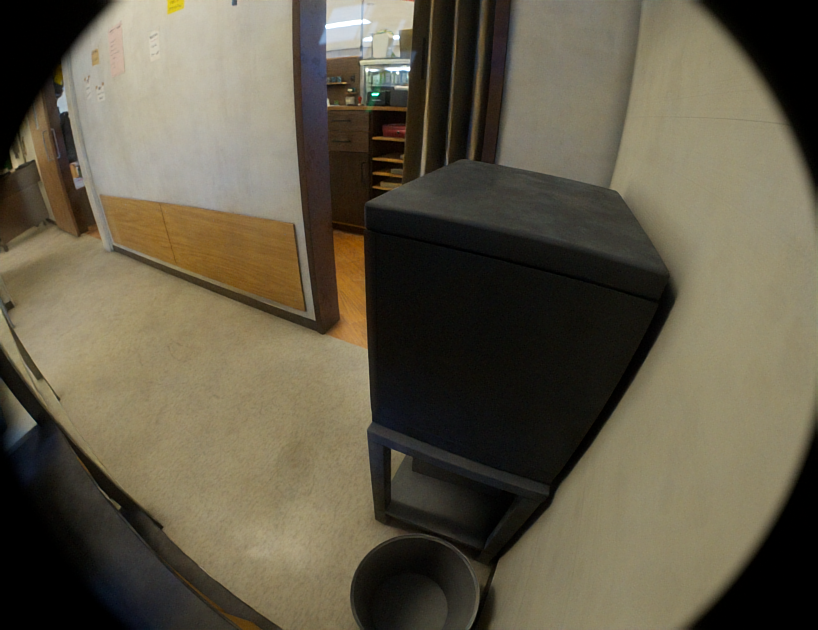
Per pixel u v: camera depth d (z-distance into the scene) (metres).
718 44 0.190
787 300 0.117
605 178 0.741
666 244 0.325
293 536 0.778
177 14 0.927
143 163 1.499
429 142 0.900
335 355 1.404
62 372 1.138
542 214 0.370
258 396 1.187
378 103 1.897
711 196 0.225
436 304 0.400
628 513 0.232
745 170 0.169
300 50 0.860
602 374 0.350
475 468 0.521
